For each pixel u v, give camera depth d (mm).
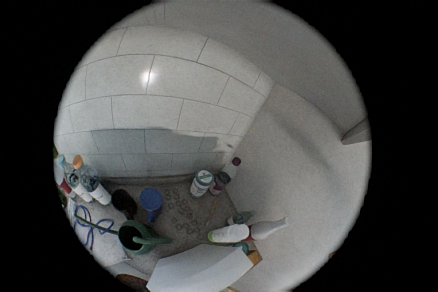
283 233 227
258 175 377
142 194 274
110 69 78
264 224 252
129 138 229
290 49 55
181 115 260
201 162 456
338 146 111
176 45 119
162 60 135
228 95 267
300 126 226
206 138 362
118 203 233
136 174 340
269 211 310
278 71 162
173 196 415
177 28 83
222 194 523
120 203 250
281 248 203
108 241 102
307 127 204
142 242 111
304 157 218
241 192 455
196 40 123
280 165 295
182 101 232
